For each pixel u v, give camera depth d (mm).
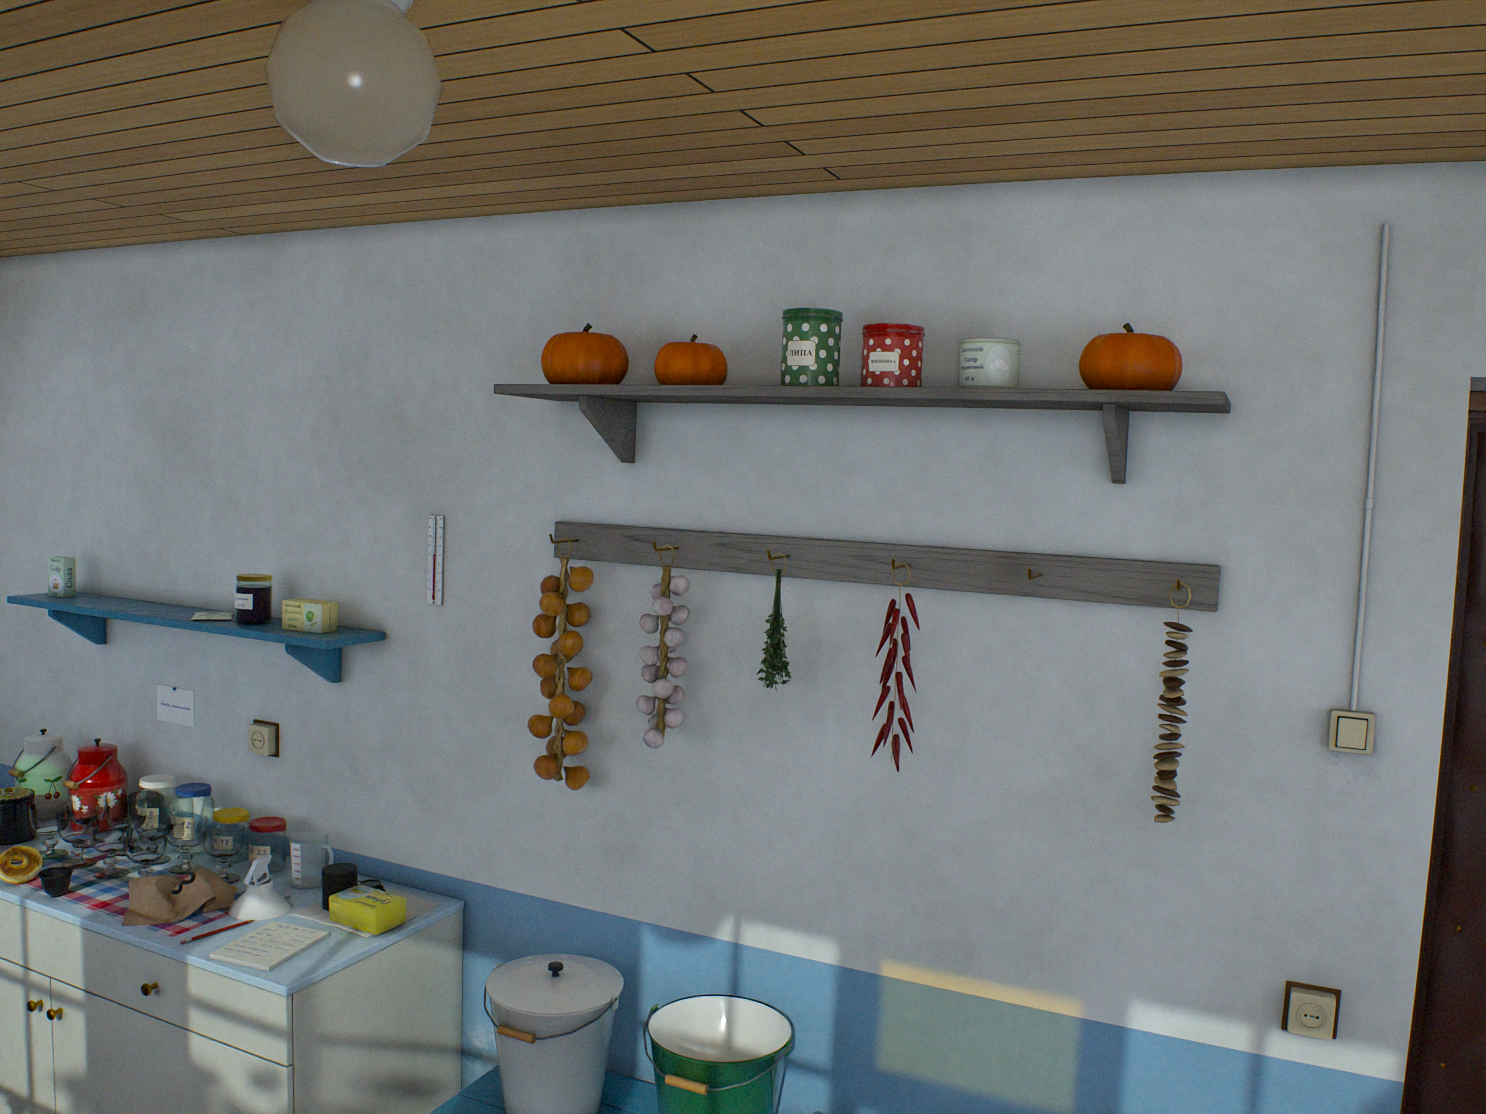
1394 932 1929
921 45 1478
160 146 2098
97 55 1601
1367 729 1918
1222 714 2035
